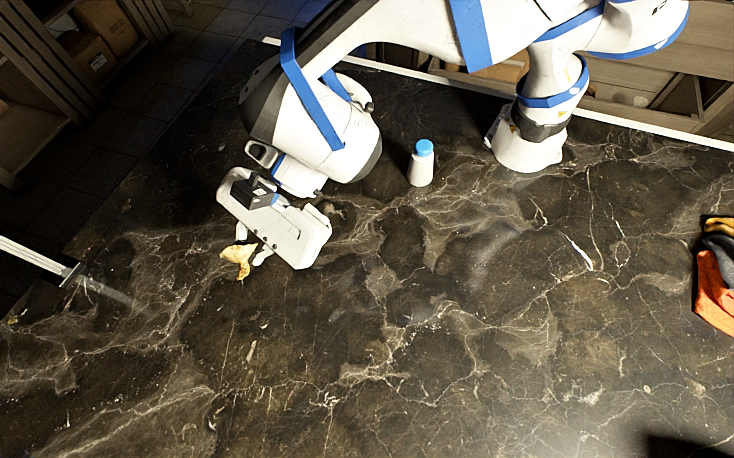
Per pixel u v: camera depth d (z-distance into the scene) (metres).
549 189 0.812
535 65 0.640
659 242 0.742
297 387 0.624
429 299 0.695
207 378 0.635
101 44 2.179
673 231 0.753
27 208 1.920
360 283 0.714
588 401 0.603
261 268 0.735
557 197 0.801
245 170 0.561
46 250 1.794
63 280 0.719
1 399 0.626
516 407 0.601
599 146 0.869
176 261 0.747
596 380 0.618
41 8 1.859
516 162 0.823
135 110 2.263
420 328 0.668
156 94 2.330
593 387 0.613
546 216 0.778
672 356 0.634
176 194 0.830
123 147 2.114
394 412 0.602
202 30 2.656
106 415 0.610
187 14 2.724
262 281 0.721
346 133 0.417
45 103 2.037
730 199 0.788
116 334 0.676
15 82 1.938
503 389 0.615
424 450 0.575
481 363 0.636
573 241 0.747
